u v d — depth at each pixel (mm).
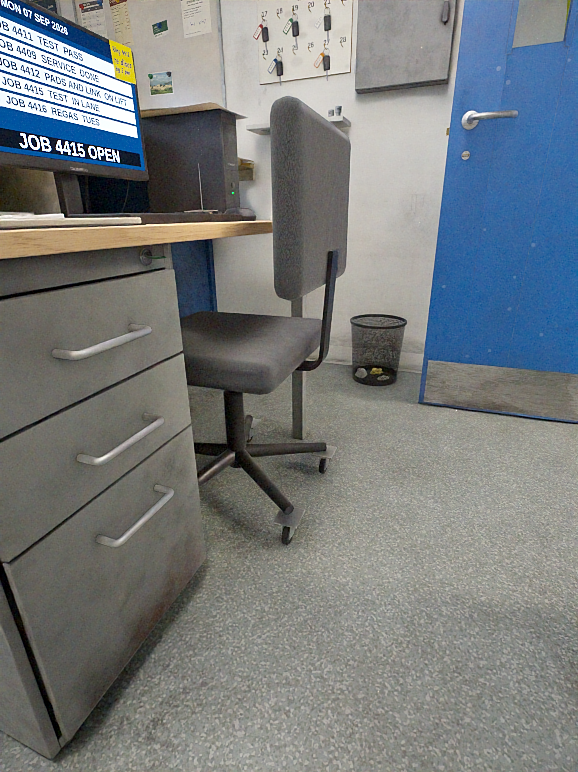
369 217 1929
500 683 704
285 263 743
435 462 1336
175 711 672
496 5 1226
